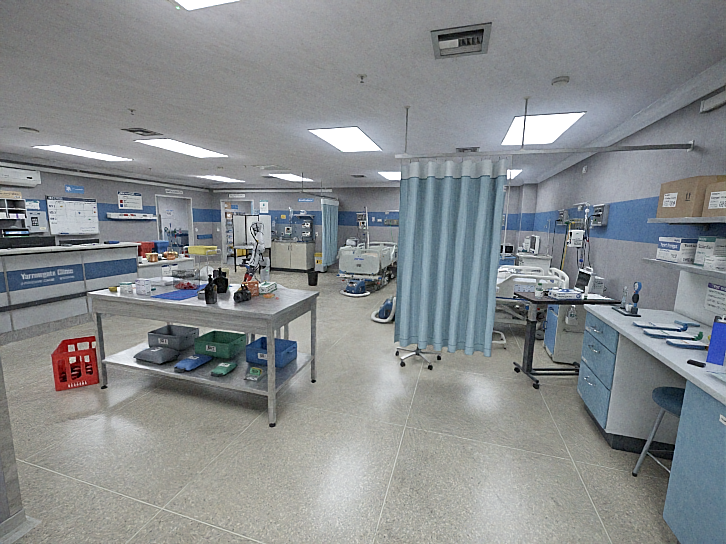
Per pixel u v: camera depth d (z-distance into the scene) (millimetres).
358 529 1647
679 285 2494
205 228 10627
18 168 6104
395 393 2955
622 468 2107
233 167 6910
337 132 3947
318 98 2881
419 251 3240
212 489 1869
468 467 2081
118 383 3025
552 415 2673
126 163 6728
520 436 2398
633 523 1720
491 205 3008
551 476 2025
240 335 3199
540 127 3565
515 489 1918
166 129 4028
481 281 3119
